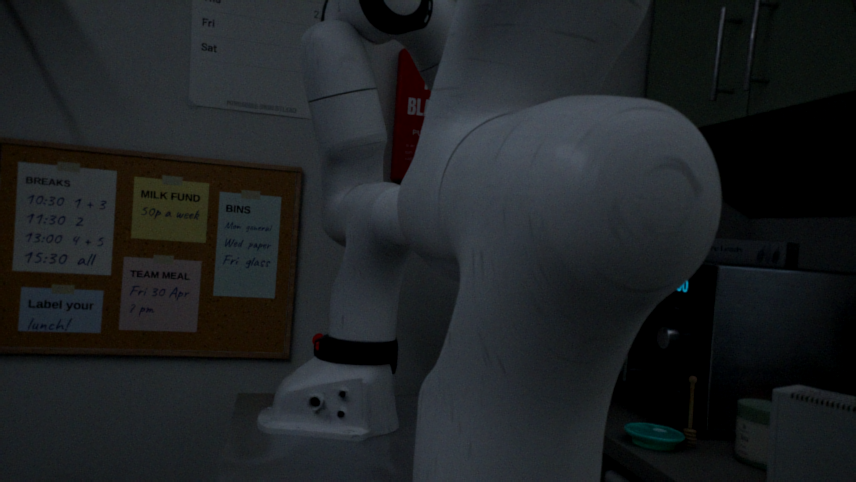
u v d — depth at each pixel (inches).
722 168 69.02
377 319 42.73
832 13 45.38
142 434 59.88
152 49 58.80
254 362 61.32
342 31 41.13
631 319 13.39
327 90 41.13
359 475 35.59
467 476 14.90
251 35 60.12
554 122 12.72
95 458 59.30
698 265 12.94
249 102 60.29
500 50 16.19
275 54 60.54
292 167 60.63
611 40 16.14
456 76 16.63
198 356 59.83
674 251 12.14
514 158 13.02
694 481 38.12
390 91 62.60
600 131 12.00
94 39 57.99
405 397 52.76
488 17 15.67
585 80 17.18
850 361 48.31
